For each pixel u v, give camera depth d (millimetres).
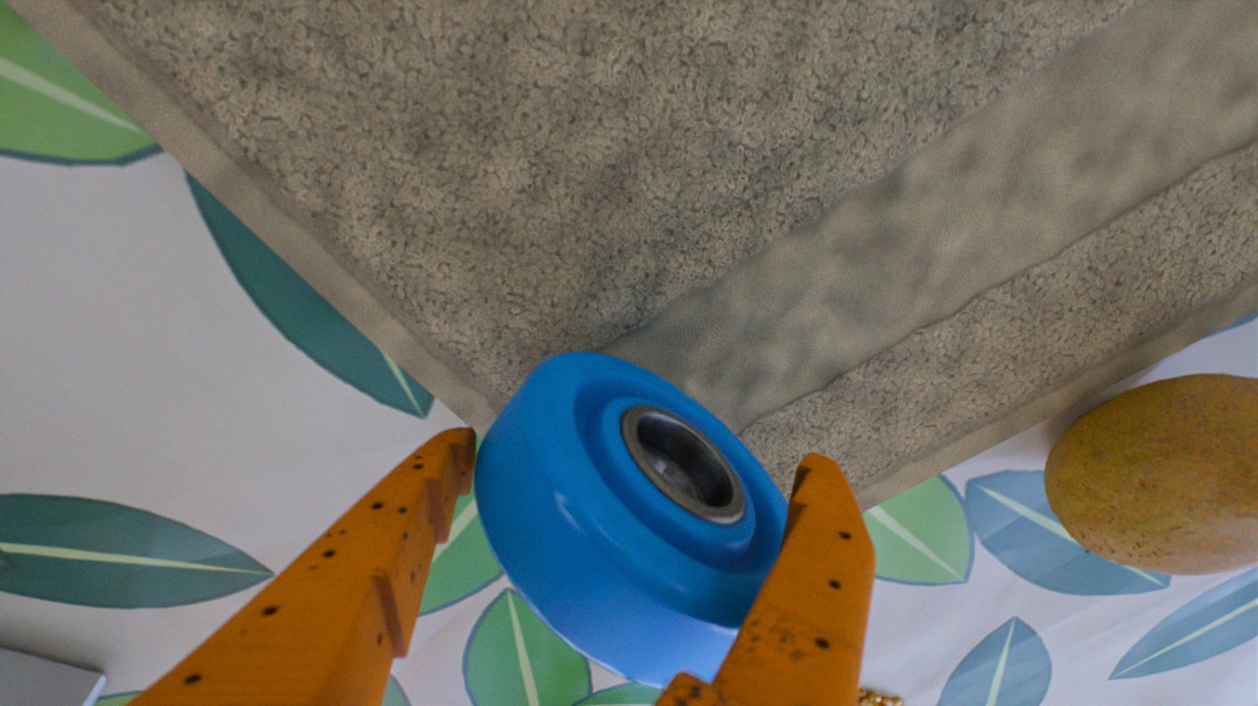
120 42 107
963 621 211
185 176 123
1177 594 213
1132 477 139
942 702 234
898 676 223
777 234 133
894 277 141
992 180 133
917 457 169
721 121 121
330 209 123
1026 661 225
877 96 121
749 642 76
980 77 122
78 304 134
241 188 120
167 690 67
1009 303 148
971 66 121
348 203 123
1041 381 160
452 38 110
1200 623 222
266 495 163
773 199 129
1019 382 159
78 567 169
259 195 121
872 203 132
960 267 142
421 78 113
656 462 131
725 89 118
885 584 199
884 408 160
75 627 180
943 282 143
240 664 71
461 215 126
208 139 115
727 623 95
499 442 108
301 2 106
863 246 136
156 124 113
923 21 116
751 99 119
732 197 128
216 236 129
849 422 161
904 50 118
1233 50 123
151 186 123
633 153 123
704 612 93
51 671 181
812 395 156
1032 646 221
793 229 133
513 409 110
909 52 118
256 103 113
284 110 114
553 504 95
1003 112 126
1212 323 155
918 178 130
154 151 120
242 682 68
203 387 146
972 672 226
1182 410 136
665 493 106
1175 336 156
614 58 114
